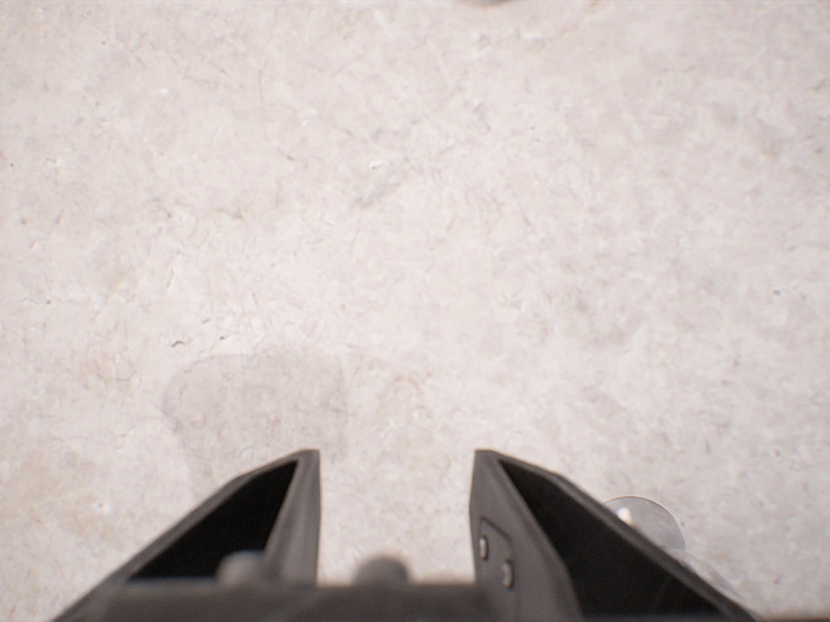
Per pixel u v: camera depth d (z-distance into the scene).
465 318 0.453
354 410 0.463
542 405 0.441
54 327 0.508
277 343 0.475
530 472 0.087
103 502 0.494
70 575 0.496
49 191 0.514
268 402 0.475
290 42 0.484
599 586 0.080
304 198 0.477
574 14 0.449
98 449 0.496
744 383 0.420
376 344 0.463
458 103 0.460
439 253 0.458
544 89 0.450
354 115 0.473
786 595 0.410
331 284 0.470
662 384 0.428
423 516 0.451
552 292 0.443
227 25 0.494
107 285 0.501
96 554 0.493
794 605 0.409
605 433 0.433
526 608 0.063
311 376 0.470
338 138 0.474
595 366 0.436
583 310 0.439
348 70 0.476
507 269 0.449
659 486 0.426
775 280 0.419
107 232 0.503
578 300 0.440
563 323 0.441
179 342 0.489
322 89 0.478
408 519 0.453
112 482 0.493
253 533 0.085
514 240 0.449
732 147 0.427
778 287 0.419
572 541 0.083
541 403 0.441
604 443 0.433
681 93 0.435
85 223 0.507
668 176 0.434
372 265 0.466
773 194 0.422
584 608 0.084
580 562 0.082
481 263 0.452
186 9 0.500
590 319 0.438
